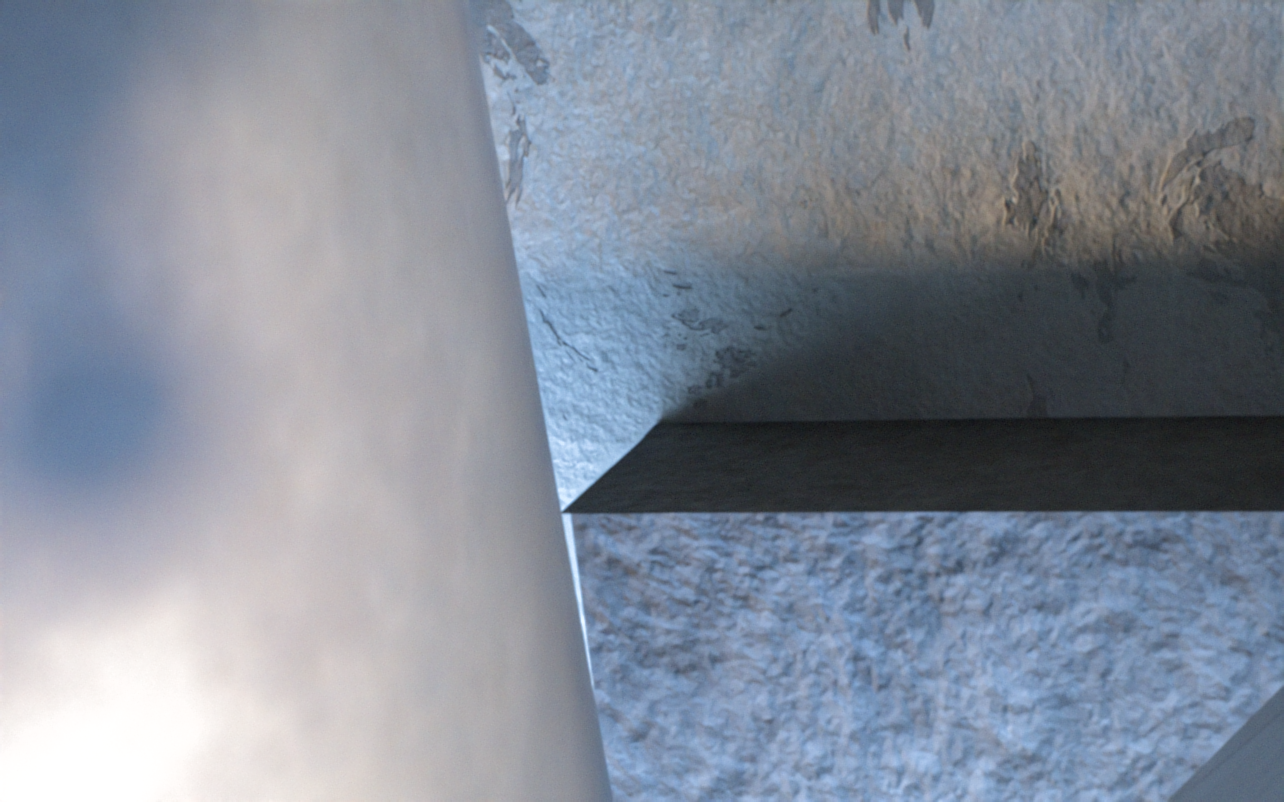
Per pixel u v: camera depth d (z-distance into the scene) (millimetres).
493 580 309
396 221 290
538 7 521
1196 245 489
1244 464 472
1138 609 464
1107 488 471
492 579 309
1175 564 459
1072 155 492
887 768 491
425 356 295
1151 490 467
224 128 266
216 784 270
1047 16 486
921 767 488
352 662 284
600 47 519
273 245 272
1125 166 490
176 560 265
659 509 493
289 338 274
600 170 527
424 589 294
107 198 255
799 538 482
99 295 256
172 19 260
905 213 508
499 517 312
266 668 274
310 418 277
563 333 541
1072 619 469
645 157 523
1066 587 467
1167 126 484
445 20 309
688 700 501
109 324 257
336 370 280
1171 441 489
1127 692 469
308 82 276
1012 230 501
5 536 252
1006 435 504
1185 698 466
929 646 480
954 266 508
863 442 512
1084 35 484
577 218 532
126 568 261
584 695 342
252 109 268
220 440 267
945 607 477
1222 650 461
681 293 529
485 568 307
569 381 544
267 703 274
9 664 254
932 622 478
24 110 248
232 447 269
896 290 513
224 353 267
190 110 262
